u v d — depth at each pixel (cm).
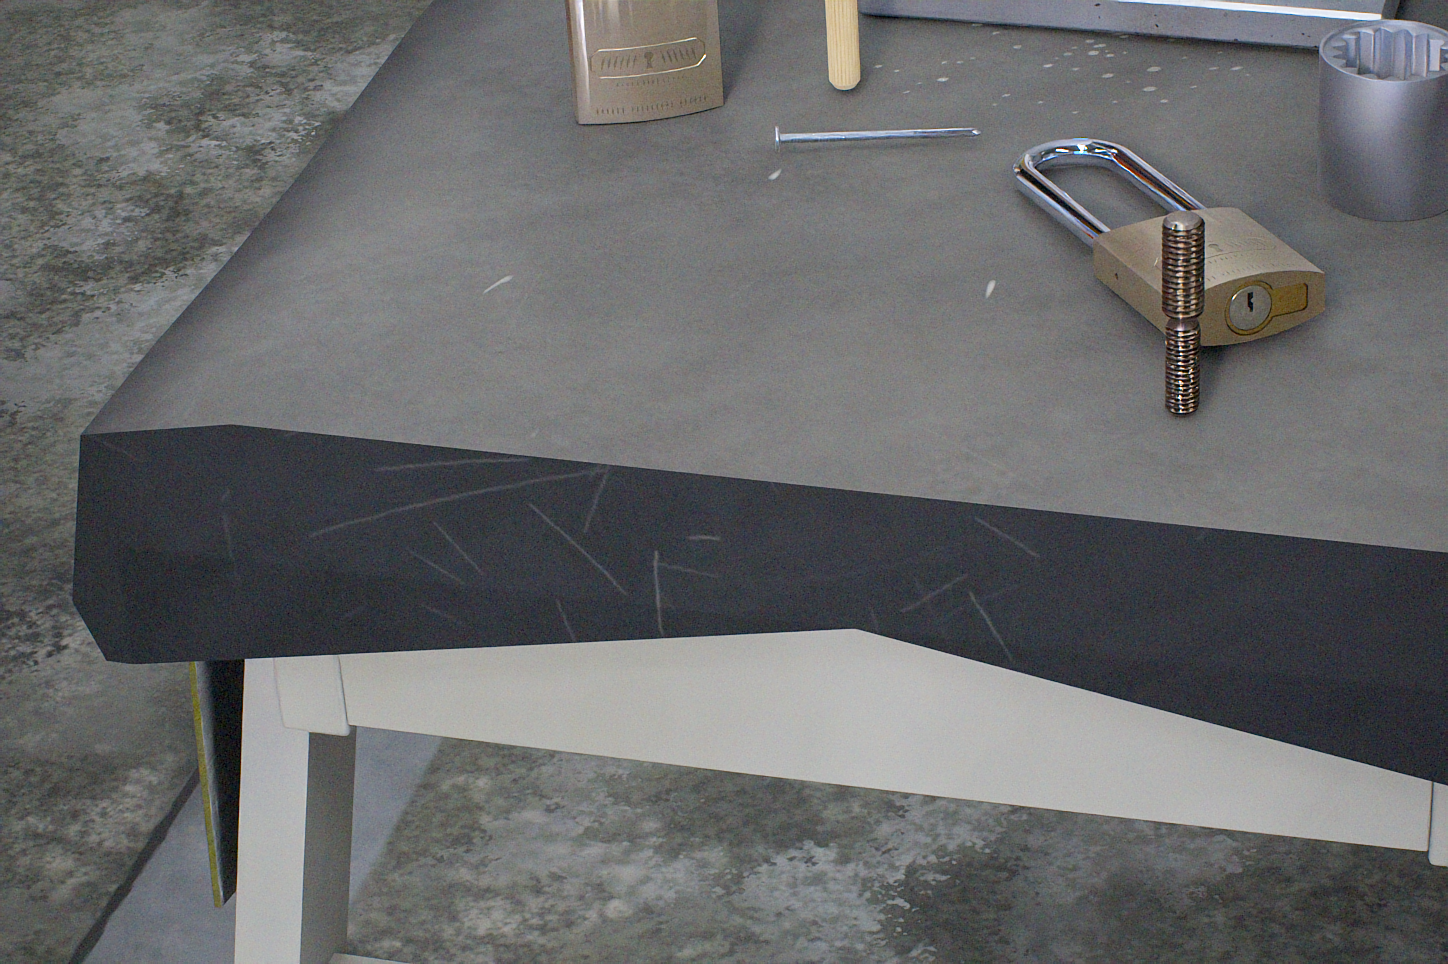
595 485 101.3
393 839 215.6
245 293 111.7
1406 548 95.1
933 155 115.4
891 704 103.6
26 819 219.3
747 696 104.9
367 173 118.2
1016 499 98.2
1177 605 98.0
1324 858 208.3
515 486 102.1
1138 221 110.5
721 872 211.0
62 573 242.4
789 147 116.7
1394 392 101.6
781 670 104.1
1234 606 97.5
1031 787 103.7
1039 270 108.1
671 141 117.7
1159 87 118.8
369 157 119.3
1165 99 118.0
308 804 115.4
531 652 106.2
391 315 108.4
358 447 102.9
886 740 104.3
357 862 213.9
